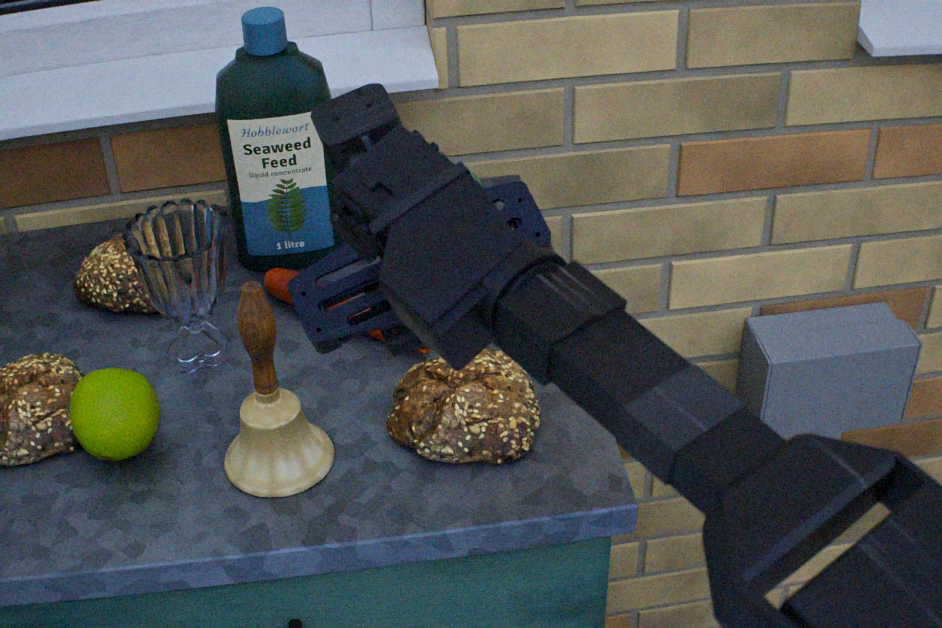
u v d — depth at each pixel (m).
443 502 0.871
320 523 0.858
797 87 1.216
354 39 1.156
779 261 1.351
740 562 0.432
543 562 0.916
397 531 0.850
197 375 0.991
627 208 1.281
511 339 0.532
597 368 0.505
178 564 0.831
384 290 0.554
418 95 1.165
